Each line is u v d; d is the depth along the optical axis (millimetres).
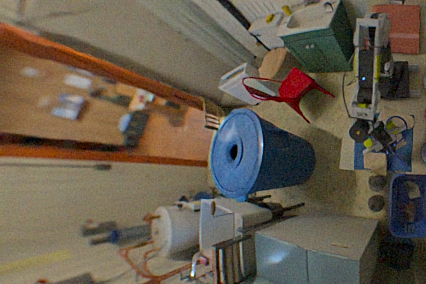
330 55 1547
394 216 1469
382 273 1240
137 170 792
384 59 602
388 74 706
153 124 1979
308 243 810
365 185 1633
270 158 956
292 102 1416
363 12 1450
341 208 1581
